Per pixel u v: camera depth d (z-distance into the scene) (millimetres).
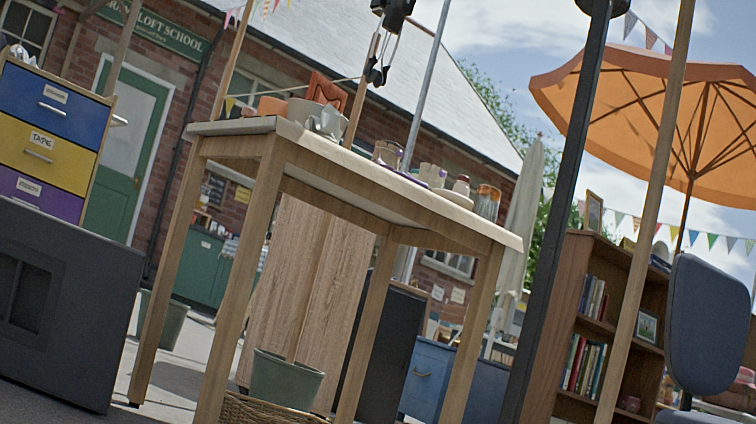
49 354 1891
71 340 1910
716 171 6193
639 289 1795
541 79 5461
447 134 11664
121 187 9490
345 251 3319
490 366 4937
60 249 1903
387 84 11582
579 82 1850
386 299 3346
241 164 2427
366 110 11265
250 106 10425
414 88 12306
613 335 4379
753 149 5803
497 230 2240
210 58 9961
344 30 12341
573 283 4112
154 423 2174
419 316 3359
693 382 2555
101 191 9360
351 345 3317
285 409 2412
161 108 9697
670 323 2552
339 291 3306
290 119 2113
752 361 7012
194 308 9538
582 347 4140
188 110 9802
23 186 3225
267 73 10423
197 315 8620
